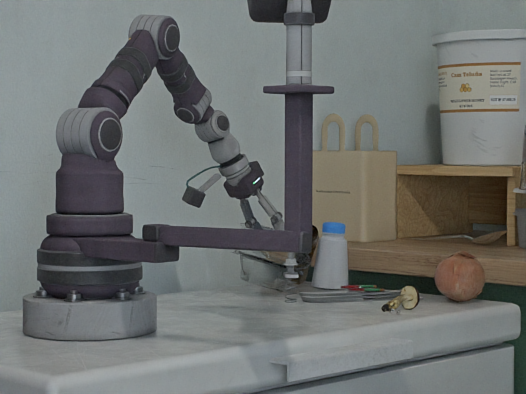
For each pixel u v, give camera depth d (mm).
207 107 1813
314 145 2452
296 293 1905
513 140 2291
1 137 1934
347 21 2511
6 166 1942
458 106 2329
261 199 1852
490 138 2297
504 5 2624
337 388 1612
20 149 1959
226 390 1465
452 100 2341
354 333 1631
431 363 1755
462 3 2696
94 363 1370
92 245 1527
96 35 2059
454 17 2712
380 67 2590
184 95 1772
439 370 1769
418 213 2472
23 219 1967
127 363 1371
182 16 2193
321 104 2463
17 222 1960
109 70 1629
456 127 2339
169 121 2179
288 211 1377
